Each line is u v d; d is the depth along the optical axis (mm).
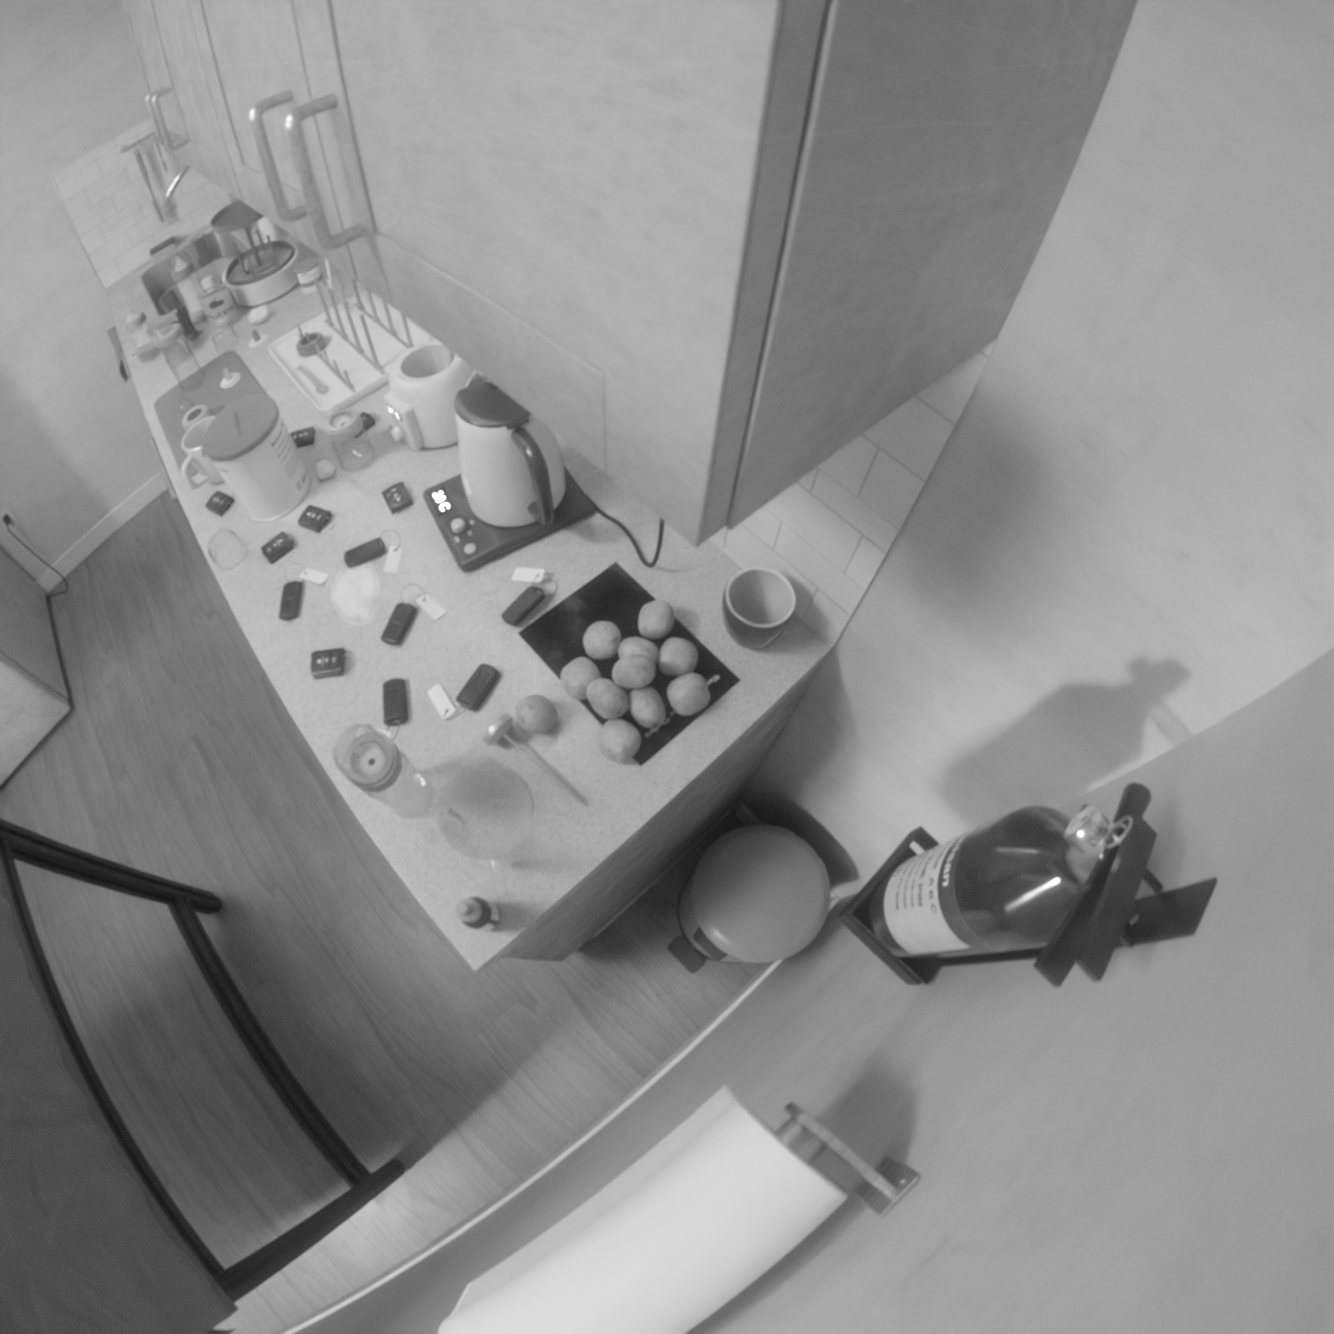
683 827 1072
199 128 457
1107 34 162
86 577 1863
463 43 158
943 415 487
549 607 842
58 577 1830
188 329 1116
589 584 861
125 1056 1179
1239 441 296
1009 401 432
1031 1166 237
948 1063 418
